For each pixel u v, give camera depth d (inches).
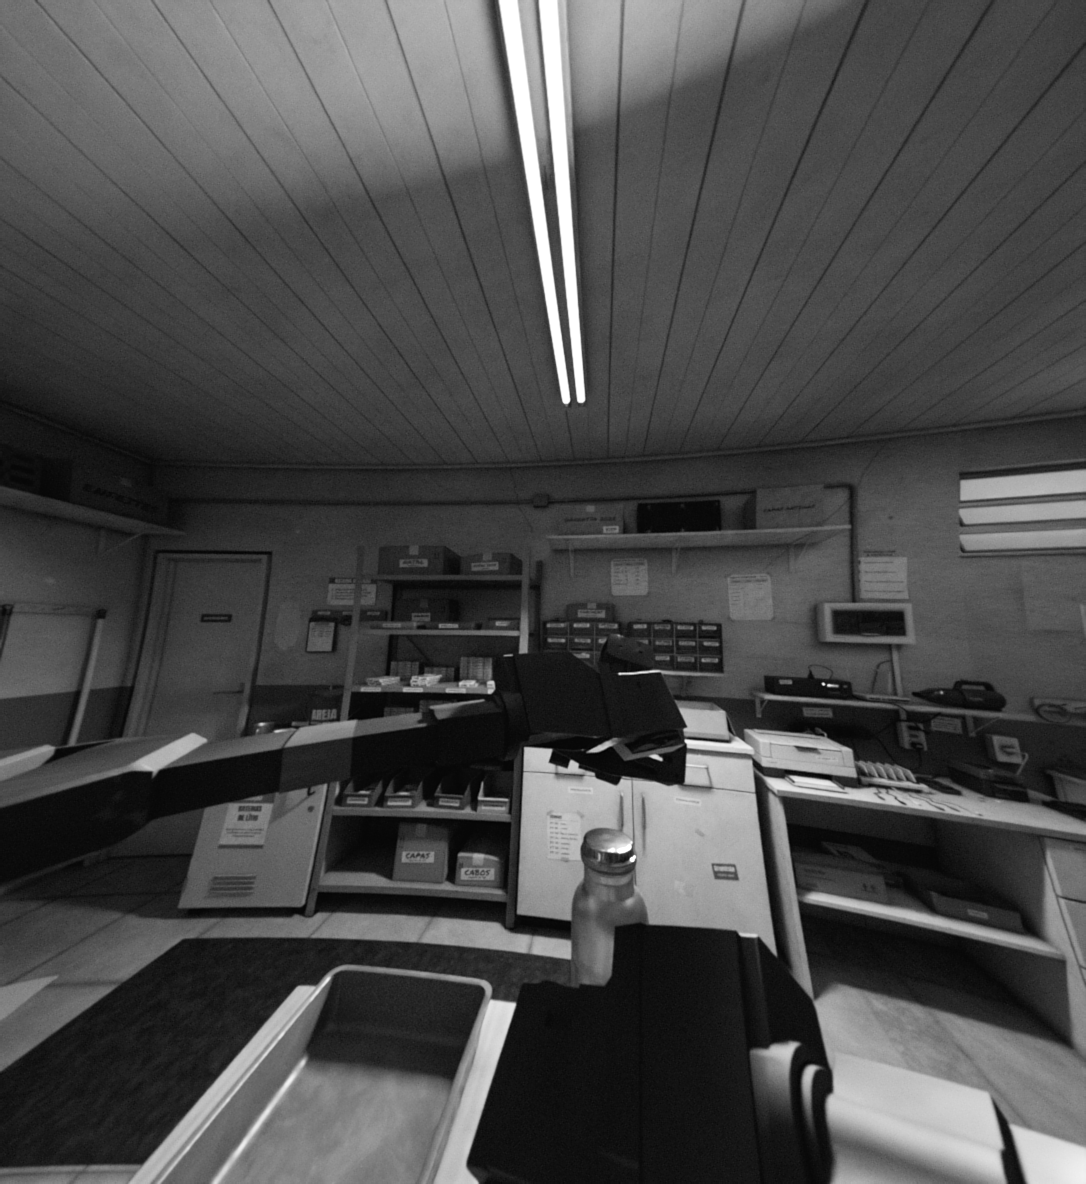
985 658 84.33
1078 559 84.61
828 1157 5.08
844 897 69.70
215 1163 17.38
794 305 58.17
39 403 91.53
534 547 98.61
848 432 89.09
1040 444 87.54
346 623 101.03
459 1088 17.43
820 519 81.95
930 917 67.92
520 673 9.71
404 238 50.34
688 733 74.13
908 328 63.48
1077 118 44.16
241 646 108.23
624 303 56.75
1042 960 67.72
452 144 42.71
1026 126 44.05
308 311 60.80
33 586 94.95
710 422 83.17
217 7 37.70
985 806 69.85
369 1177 17.01
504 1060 7.46
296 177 46.30
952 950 80.11
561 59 37.03
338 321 61.86
